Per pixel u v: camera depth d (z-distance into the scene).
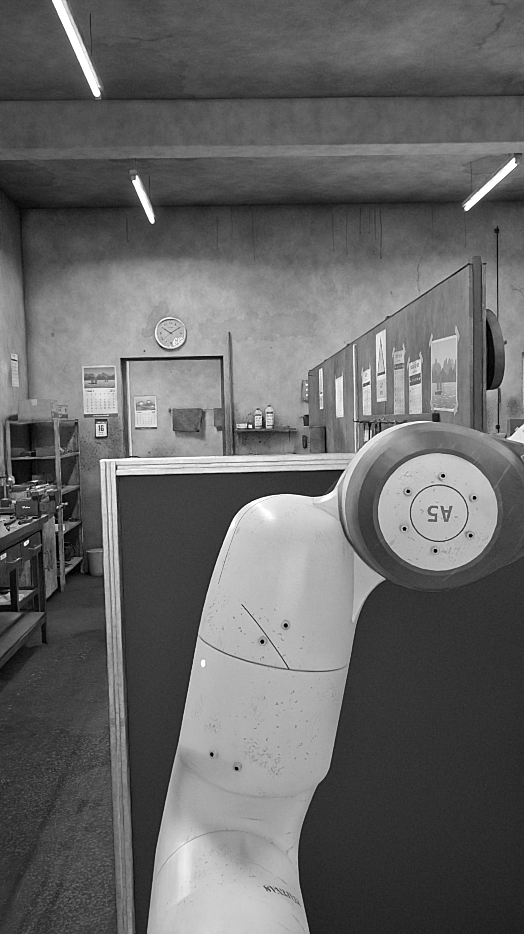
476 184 6.967
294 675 0.508
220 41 4.220
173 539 0.988
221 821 0.574
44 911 2.335
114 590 0.974
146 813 1.009
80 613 5.987
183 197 7.148
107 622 0.972
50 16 3.918
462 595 1.004
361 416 3.318
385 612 1.002
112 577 0.973
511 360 7.653
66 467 7.568
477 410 1.830
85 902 2.374
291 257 7.517
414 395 2.394
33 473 7.492
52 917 2.306
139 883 1.015
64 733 3.674
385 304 7.576
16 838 2.752
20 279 7.320
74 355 7.504
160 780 1.007
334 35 4.184
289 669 0.509
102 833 2.771
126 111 4.946
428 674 1.009
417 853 1.024
